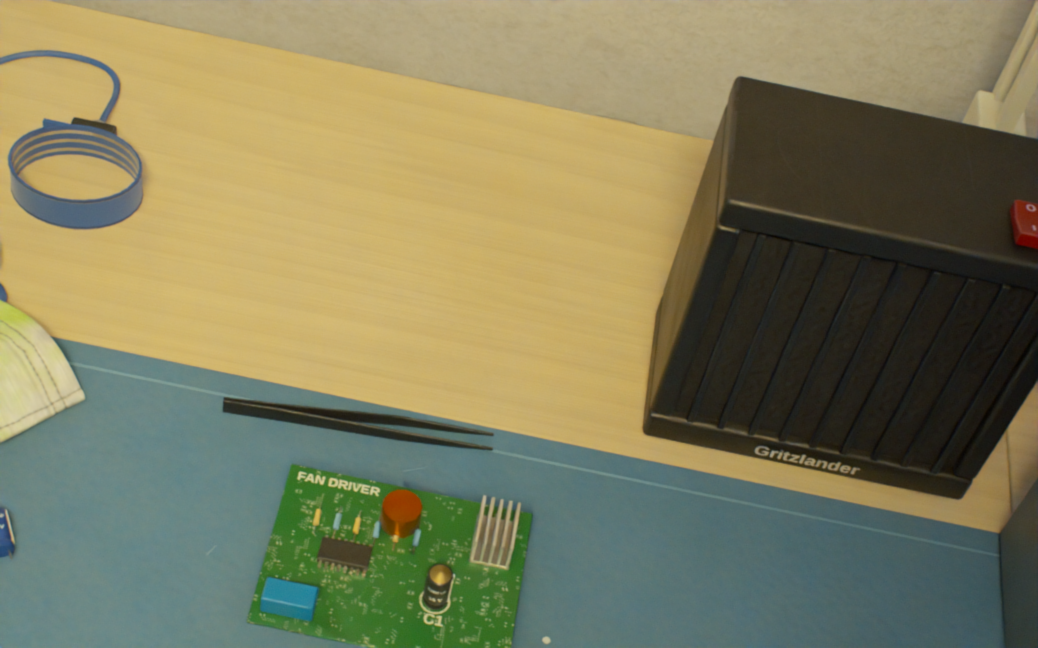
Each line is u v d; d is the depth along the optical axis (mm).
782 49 902
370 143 864
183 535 699
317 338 778
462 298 806
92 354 751
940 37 881
